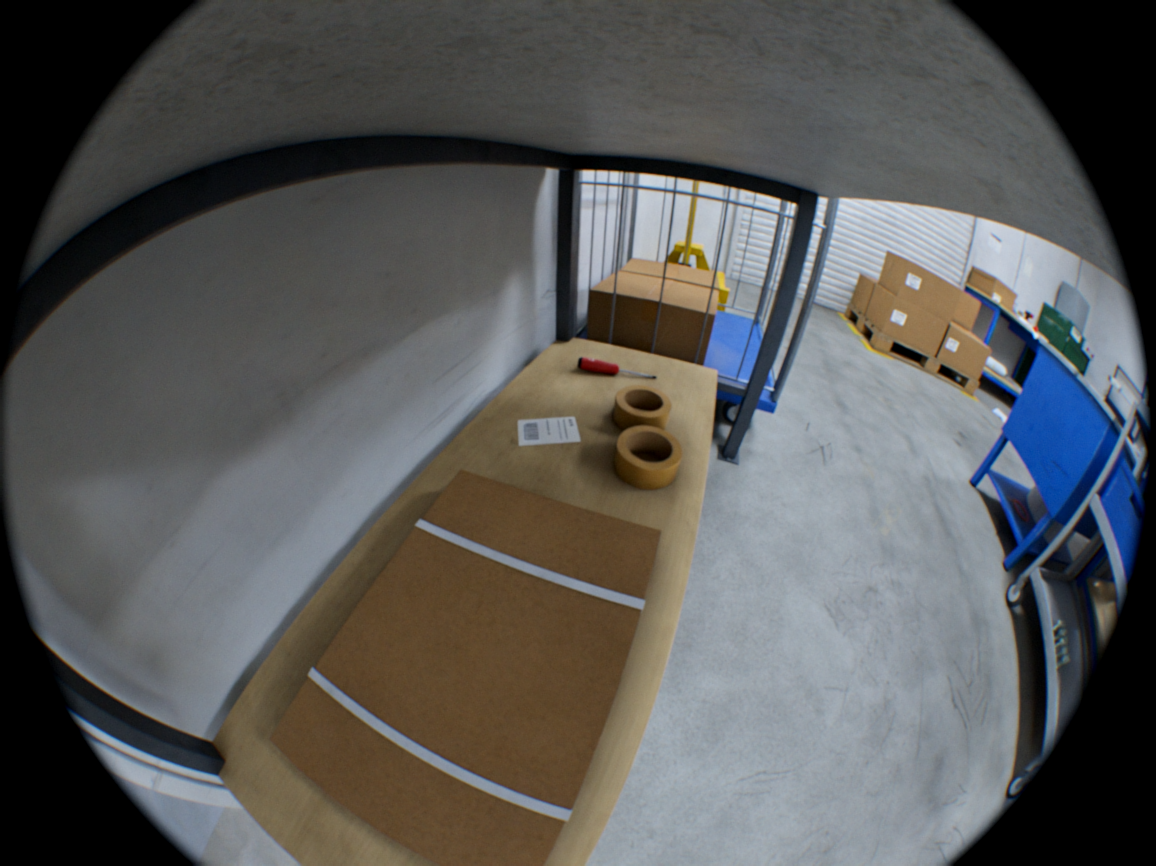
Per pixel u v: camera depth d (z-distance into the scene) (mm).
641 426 612
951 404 1433
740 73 100
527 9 61
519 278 791
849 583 651
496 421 686
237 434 279
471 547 403
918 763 235
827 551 732
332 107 124
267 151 151
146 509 165
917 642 480
